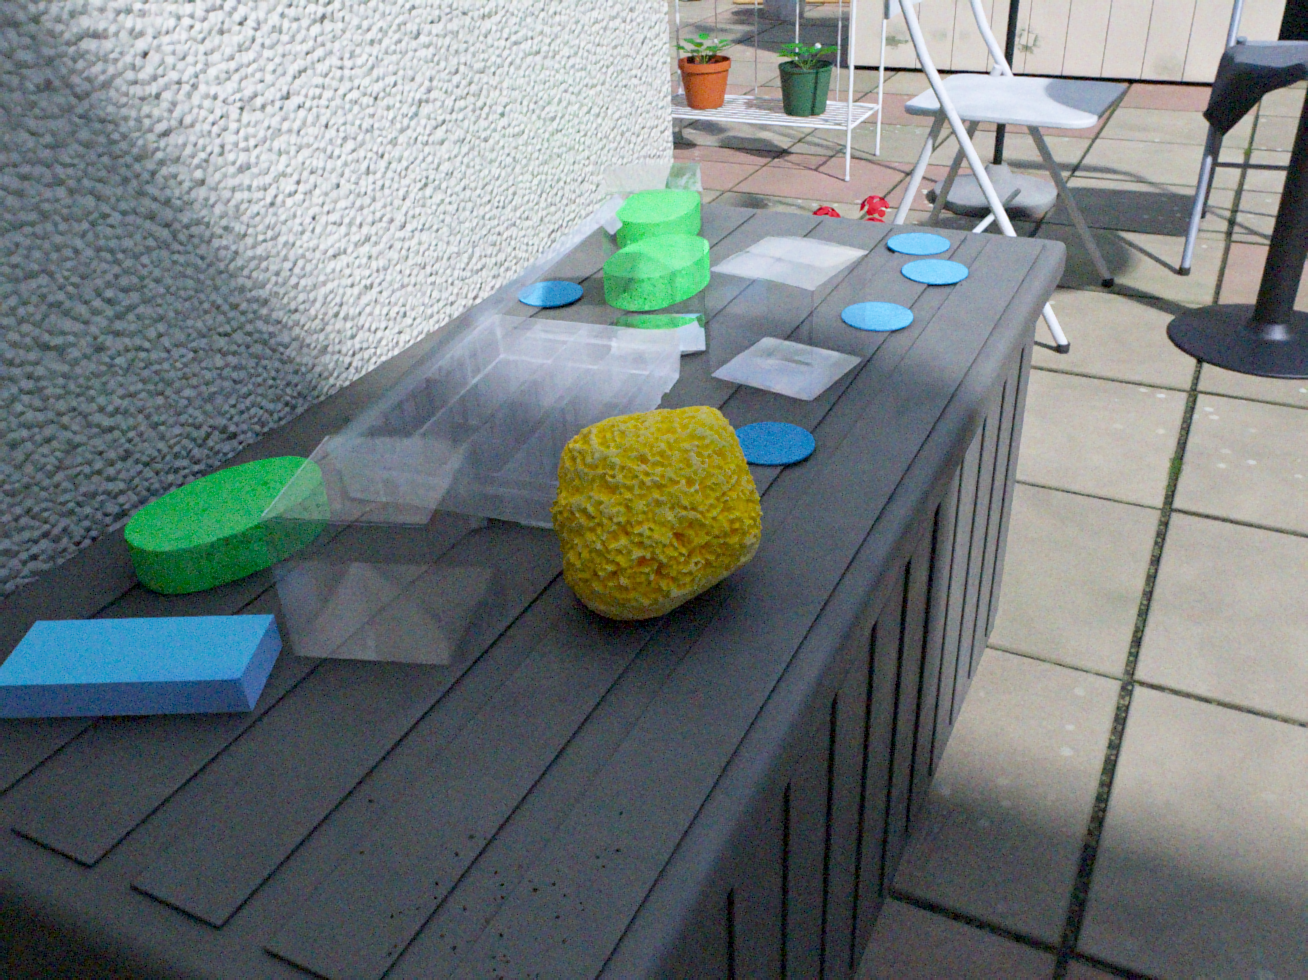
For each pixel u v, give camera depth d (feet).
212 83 2.950
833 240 4.371
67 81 2.593
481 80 3.957
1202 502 6.080
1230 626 5.192
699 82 11.831
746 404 3.246
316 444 3.132
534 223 4.434
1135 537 5.834
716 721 2.122
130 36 2.713
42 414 2.702
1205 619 5.243
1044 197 10.295
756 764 2.042
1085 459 6.529
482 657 2.329
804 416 3.146
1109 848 4.146
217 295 3.102
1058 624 5.257
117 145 2.739
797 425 3.103
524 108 4.221
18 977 2.143
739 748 2.073
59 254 2.659
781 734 2.110
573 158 4.596
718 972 2.248
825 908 3.018
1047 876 4.050
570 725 2.131
